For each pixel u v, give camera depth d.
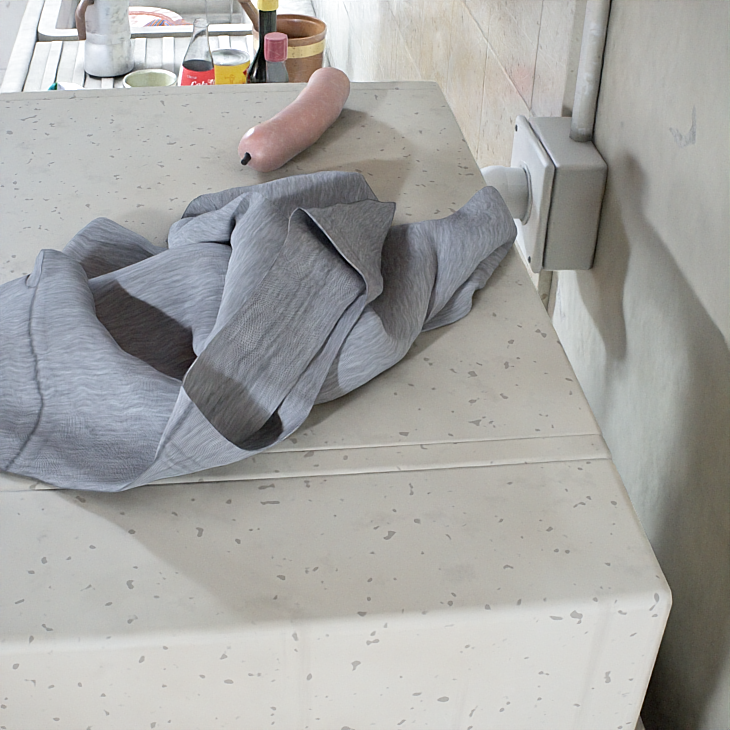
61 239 0.573
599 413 0.846
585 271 0.864
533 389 0.492
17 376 0.463
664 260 0.710
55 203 0.602
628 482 0.791
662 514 0.731
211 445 0.424
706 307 0.651
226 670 0.389
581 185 0.805
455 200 0.621
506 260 0.575
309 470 0.445
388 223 0.566
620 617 0.401
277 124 0.630
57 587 0.391
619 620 0.402
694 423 0.676
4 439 0.447
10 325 0.474
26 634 0.374
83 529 0.414
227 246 0.504
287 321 0.465
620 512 0.434
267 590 0.395
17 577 0.394
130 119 0.687
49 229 0.581
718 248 0.632
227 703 0.399
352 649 0.391
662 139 0.702
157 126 0.680
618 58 0.768
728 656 0.637
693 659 0.686
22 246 0.567
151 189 0.618
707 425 0.658
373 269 0.519
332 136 0.677
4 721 0.390
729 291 0.620
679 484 0.702
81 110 0.695
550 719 0.429
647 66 0.719
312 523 0.423
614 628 0.404
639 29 0.728
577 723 0.433
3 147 0.653
